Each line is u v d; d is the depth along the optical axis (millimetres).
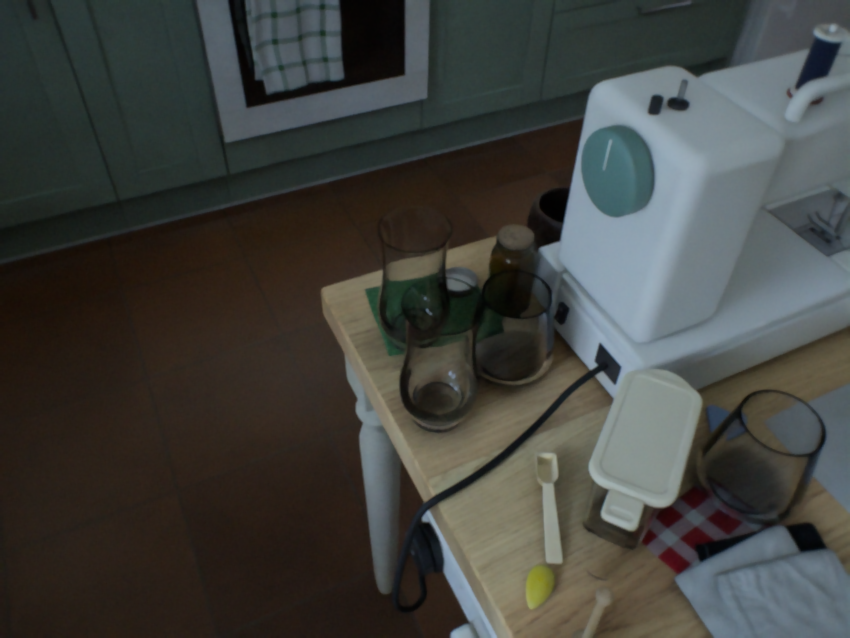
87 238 2044
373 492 1082
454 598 1354
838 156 626
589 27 2260
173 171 1954
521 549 623
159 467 1539
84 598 1340
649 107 571
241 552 1409
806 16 2537
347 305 828
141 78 1762
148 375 1715
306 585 1366
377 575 1302
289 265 1998
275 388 1695
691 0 2360
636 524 539
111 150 1840
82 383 1694
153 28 1699
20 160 1765
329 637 1300
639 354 669
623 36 2344
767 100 592
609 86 605
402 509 1481
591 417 723
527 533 634
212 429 1610
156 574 1375
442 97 2180
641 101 586
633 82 608
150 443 1581
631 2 2257
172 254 2021
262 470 1539
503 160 2383
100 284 1930
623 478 563
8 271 1958
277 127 1956
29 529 1434
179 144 1918
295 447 1583
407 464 711
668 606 591
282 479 1525
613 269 659
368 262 2014
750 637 562
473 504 653
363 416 953
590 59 2347
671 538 632
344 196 2226
